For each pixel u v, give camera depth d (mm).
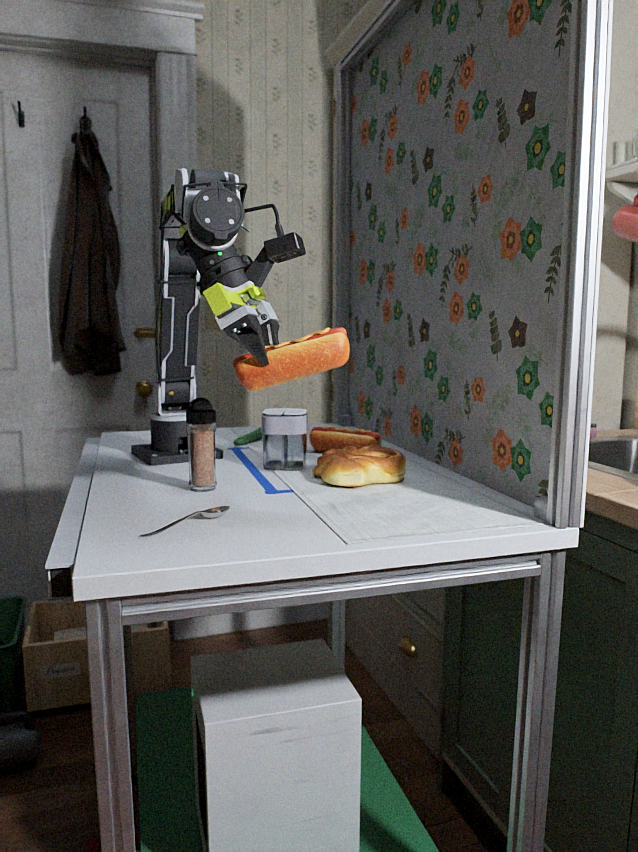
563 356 809
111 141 2223
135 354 2340
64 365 2279
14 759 1672
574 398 801
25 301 2201
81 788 1635
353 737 1087
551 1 836
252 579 716
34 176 2154
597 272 784
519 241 933
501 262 980
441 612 1701
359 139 1533
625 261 1670
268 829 1068
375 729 1892
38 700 1912
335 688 1112
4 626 2162
